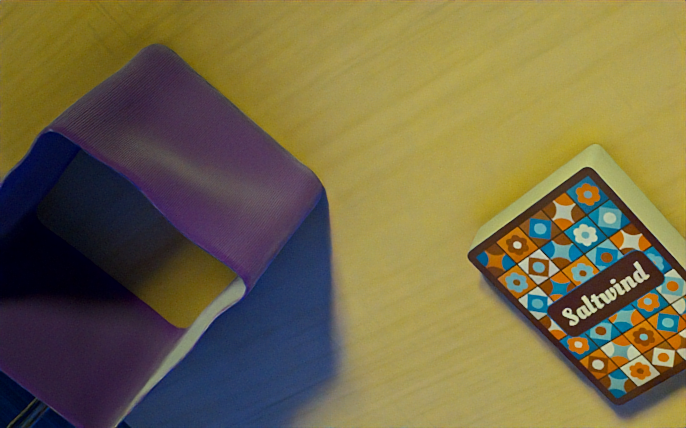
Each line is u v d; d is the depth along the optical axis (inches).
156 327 18.30
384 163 15.78
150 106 14.45
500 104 14.87
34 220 17.61
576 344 16.26
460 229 16.22
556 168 15.30
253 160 15.33
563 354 16.43
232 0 14.69
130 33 15.29
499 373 17.77
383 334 17.73
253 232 14.39
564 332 16.17
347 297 17.41
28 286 16.86
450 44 14.48
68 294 17.31
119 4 15.05
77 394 16.50
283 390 18.93
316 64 15.03
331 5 14.47
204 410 19.61
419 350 17.80
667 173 15.02
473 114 15.04
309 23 14.68
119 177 16.83
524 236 15.29
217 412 19.57
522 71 14.52
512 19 14.11
